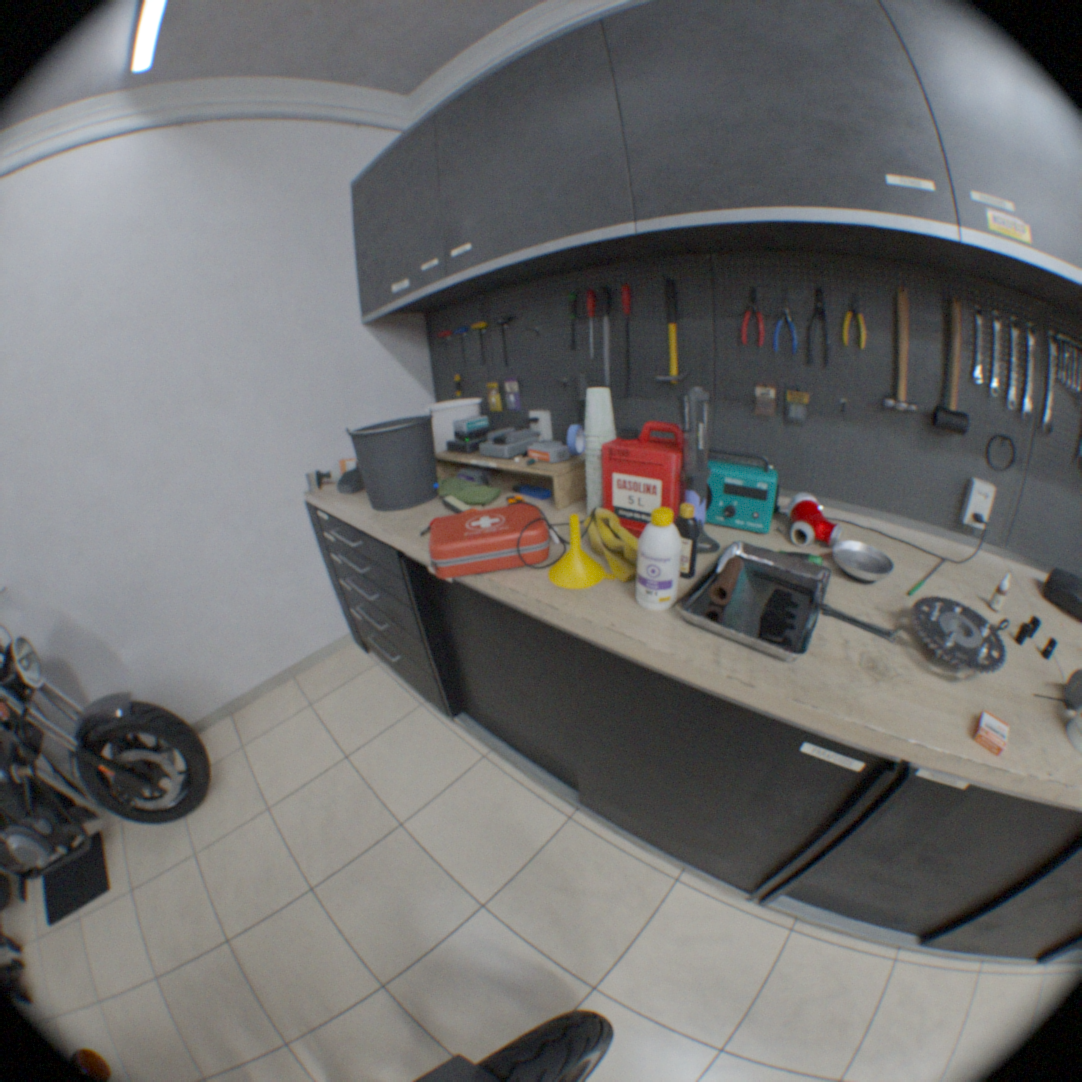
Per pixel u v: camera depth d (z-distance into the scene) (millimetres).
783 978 462
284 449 1485
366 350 1645
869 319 682
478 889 872
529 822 1083
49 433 632
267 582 1555
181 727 935
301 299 1318
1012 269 251
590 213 739
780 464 1041
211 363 1119
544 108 625
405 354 1811
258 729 1408
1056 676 247
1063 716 185
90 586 881
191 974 368
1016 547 548
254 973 476
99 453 838
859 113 244
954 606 429
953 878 279
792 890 605
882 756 363
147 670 1117
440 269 1127
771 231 630
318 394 1535
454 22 577
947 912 273
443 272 1125
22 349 419
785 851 549
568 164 694
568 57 489
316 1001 461
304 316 1359
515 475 1445
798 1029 297
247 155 805
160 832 812
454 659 1229
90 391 740
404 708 1566
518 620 880
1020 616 404
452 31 635
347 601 1716
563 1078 283
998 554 603
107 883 484
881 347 693
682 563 722
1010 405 462
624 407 1330
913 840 357
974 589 526
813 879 550
